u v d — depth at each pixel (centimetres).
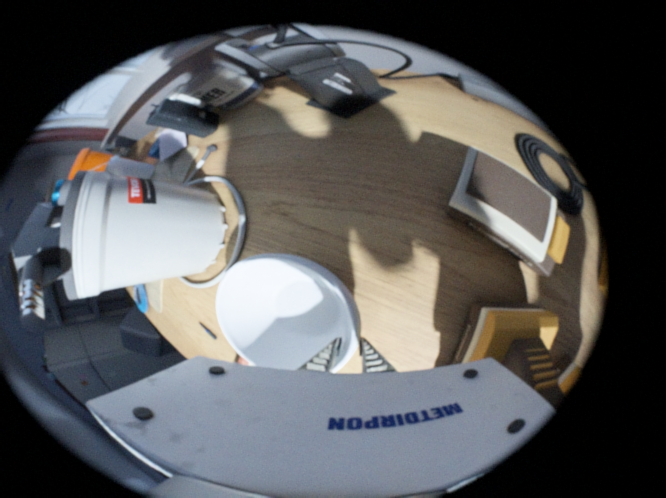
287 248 22.7
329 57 5.3
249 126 23.1
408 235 16.2
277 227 23.0
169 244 19.9
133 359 123.9
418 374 5.7
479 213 9.2
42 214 10.1
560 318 6.4
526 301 10.0
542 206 5.0
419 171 14.2
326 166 18.8
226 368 7.2
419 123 12.1
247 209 24.9
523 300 10.2
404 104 11.8
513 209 6.9
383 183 16.4
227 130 25.6
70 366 68.0
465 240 13.4
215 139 27.2
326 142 18.1
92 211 11.0
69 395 94.9
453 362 13.3
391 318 17.9
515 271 10.8
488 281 12.6
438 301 15.4
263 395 5.2
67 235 9.3
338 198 18.9
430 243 15.3
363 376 6.3
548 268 6.6
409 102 11.3
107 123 35.0
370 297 18.8
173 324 40.5
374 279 18.4
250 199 24.5
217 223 24.9
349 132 16.5
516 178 5.9
